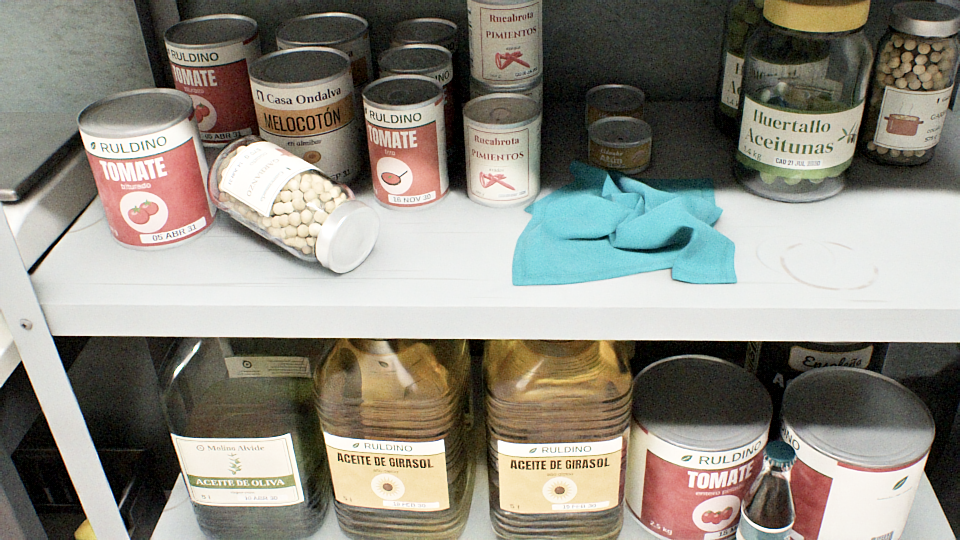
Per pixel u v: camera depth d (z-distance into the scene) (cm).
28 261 92.9
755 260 77.8
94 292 77.2
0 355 83.6
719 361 104.0
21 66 111.2
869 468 89.9
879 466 89.5
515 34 85.6
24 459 135.4
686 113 103.4
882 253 78.1
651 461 96.8
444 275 77.6
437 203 87.6
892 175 89.6
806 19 76.9
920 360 128.9
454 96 99.8
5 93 113.4
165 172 79.0
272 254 81.3
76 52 109.8
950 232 80.5
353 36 94.2
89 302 76.0
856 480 91.1
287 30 97.4
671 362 104.2
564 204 84.5
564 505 96.2
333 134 87.9
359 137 92.6
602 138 91.4
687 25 103.8
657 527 101.1
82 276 79.4
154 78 105.4
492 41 86.1
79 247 83.4
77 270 80.2
